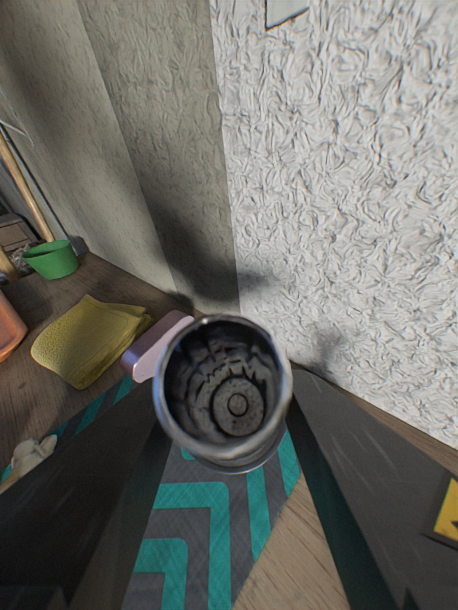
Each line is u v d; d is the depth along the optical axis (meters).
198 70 0.134
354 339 0.171
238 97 0.127
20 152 0.535
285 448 0.177
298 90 0.107
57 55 0.219
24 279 0.534
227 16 0.109
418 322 0.131
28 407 0.242
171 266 0.321
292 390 0.085
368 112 0.095
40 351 0.276
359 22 0.083
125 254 0.434
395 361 0.157
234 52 0.116
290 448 0.177
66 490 0.050
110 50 0.170
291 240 0.158
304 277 0.170
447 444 0.168
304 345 0.217
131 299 0.396
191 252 0.261
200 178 0.184
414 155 0.093
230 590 0.124
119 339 0.281
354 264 0.137
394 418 0.186
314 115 0.108
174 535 0.145
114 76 0.183
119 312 0.329
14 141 0.514
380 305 0.141
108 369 0.271
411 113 0.087
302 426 0.073
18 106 0.369
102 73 0.191
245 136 0.138
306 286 0.173
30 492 0.050
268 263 0.187
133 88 0.177
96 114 0.231
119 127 0.218
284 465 0.168
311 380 0.091
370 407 0.196
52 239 0.617
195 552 0.138
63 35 0.196
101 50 0.176
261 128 0.128
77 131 0.280
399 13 0.076
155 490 0.069
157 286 0.414
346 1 0.082
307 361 0.229
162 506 0.158
